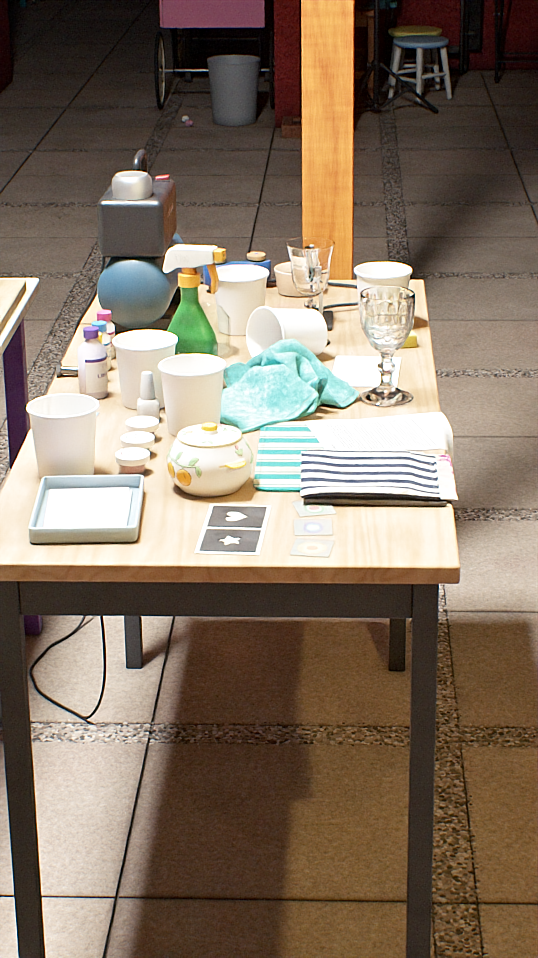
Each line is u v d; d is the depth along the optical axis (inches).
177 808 127.94
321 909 116.68
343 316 128.53
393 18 401.71
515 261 260.55
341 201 144.48
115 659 148.82
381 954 112.28
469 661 147.84
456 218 284.38
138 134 348.19
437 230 277.58
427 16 407.30
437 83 387.62
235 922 115.50
